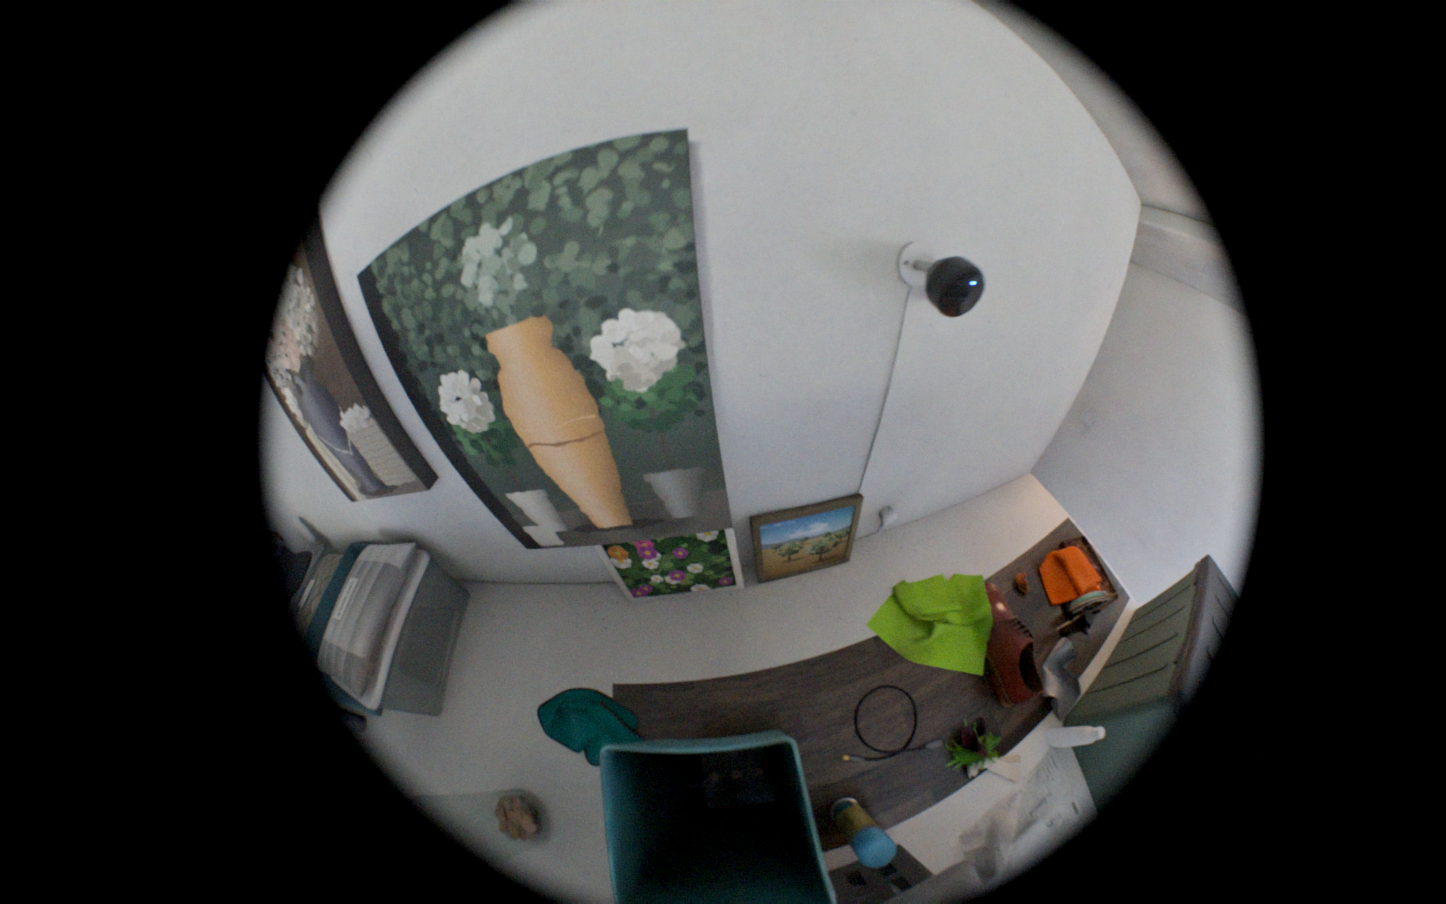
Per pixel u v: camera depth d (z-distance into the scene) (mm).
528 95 70
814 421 373
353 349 103
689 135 143
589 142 123
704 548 476
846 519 518
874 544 624
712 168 167
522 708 276
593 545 422
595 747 253
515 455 257
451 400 191
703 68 100
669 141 126
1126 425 690
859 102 133
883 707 334
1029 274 272
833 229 220
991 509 665
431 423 194
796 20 69
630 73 89
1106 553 781
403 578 249
